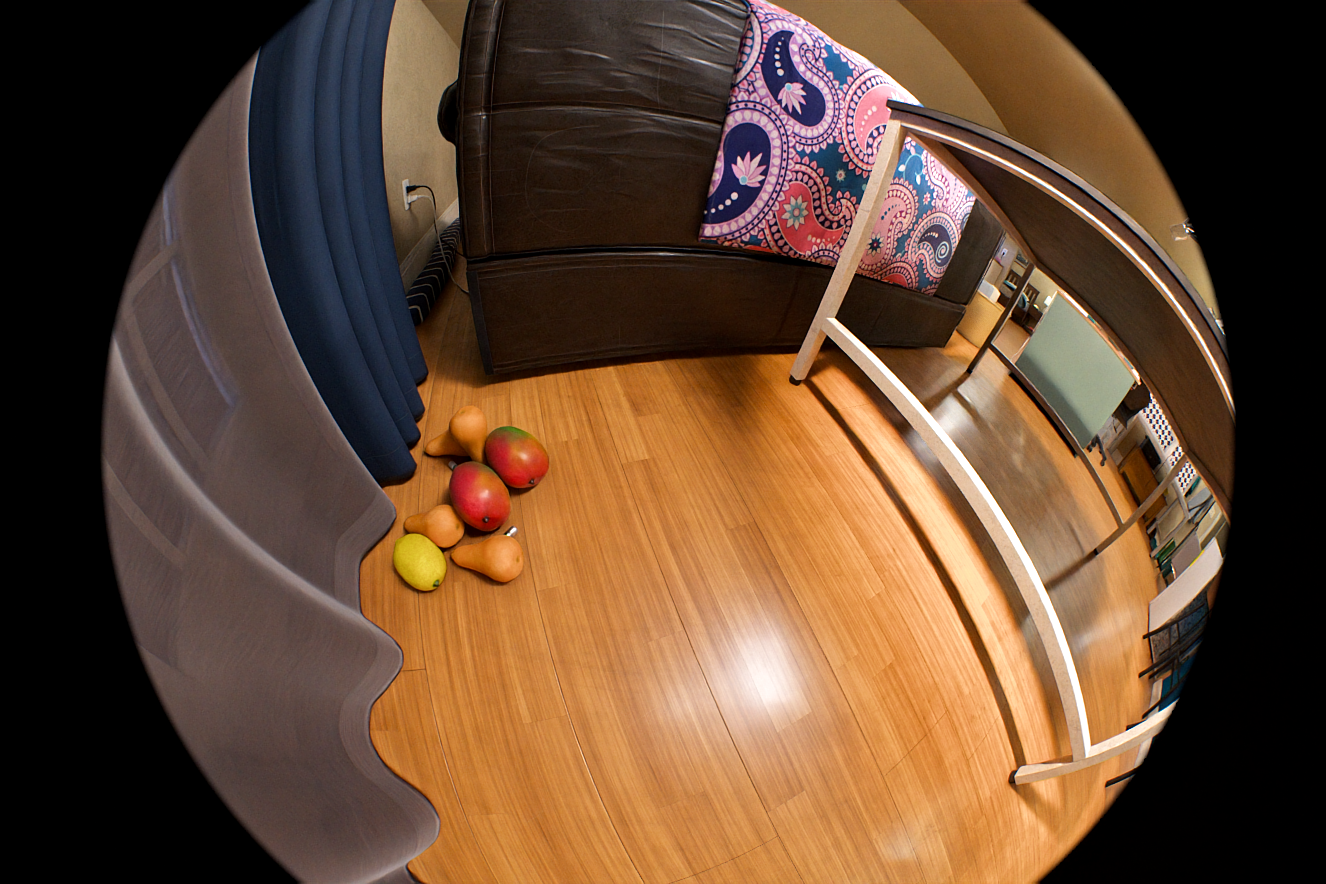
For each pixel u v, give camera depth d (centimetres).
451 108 29.7
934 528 64.0
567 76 30.2
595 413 70.3
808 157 50.0
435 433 59.9
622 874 19.9
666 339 78.9
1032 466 93.2
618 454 64.3
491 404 67.4
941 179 57.3
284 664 13.1
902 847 19.2
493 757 28.6
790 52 30.8
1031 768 18.1
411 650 34.7
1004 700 35.4
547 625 42.5
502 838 20.5
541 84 30.0
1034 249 66.4
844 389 92.9
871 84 35.9
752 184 52.8
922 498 69.6
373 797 13.0
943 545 61.1
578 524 53.7
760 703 39.1
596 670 39.7
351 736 19.4
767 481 65.7
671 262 64.3
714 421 74.3
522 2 16.5
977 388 124.4
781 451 71.7
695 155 47.0
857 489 68.1
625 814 26.7
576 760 31.0
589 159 43.0
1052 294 360.6
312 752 11.3
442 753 26.7
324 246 21.3
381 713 27.0
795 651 44.7
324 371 30.3
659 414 73.0
